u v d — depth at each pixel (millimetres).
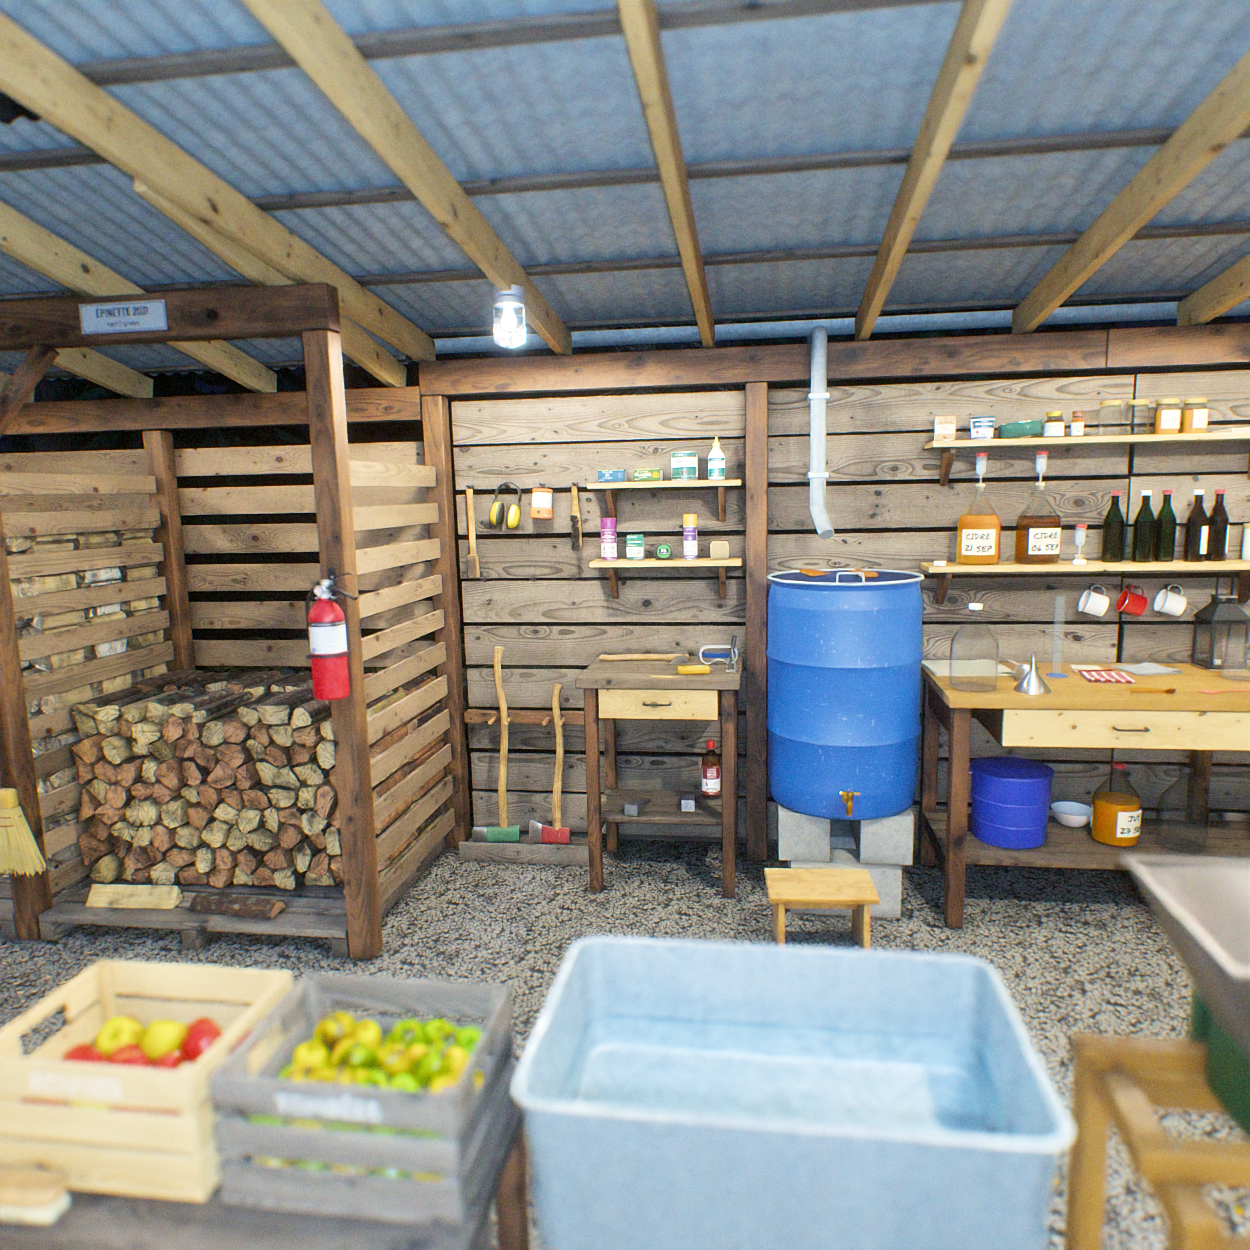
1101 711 3004
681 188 2187
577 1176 1238
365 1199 1345
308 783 3355
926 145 2024
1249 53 1801
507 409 3790
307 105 2052
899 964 1576
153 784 3476
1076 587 3569
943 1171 1153
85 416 3984
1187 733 2975
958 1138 1132
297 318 2776
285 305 2775
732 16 1699
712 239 2872
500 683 3889
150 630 3930
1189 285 3351
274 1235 1326
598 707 3557
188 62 1829
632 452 3741
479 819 4104
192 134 2198
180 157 2179
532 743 4008
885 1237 1189
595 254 3003
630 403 3711
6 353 3857
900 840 3298
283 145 2235
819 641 3163
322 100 2042
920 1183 1162
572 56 1888
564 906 3460
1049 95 2046
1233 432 3219
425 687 3661
